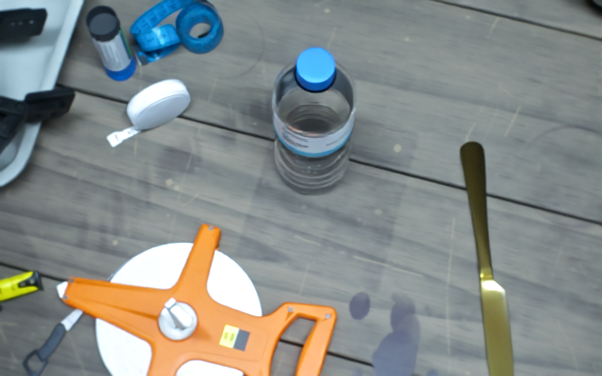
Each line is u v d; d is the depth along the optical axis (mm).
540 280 1010
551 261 1015
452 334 998
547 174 1038
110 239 1030
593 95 1059
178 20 1080
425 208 1032
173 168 1048
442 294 1009
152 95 1013
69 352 1002
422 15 1086
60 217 1037
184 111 1064
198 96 1068
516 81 1065
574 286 1008
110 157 1053
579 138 1047
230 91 1069
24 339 1006
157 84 1016
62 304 1014
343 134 920
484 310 999
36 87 1070
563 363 989
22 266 1025
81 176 1048
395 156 1046
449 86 1065
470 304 1006
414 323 1001
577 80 1064
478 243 1015
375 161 1046
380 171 1043
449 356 993
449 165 1043
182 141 1056
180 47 1083
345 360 994
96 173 1049
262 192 1040
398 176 1041
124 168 1049
